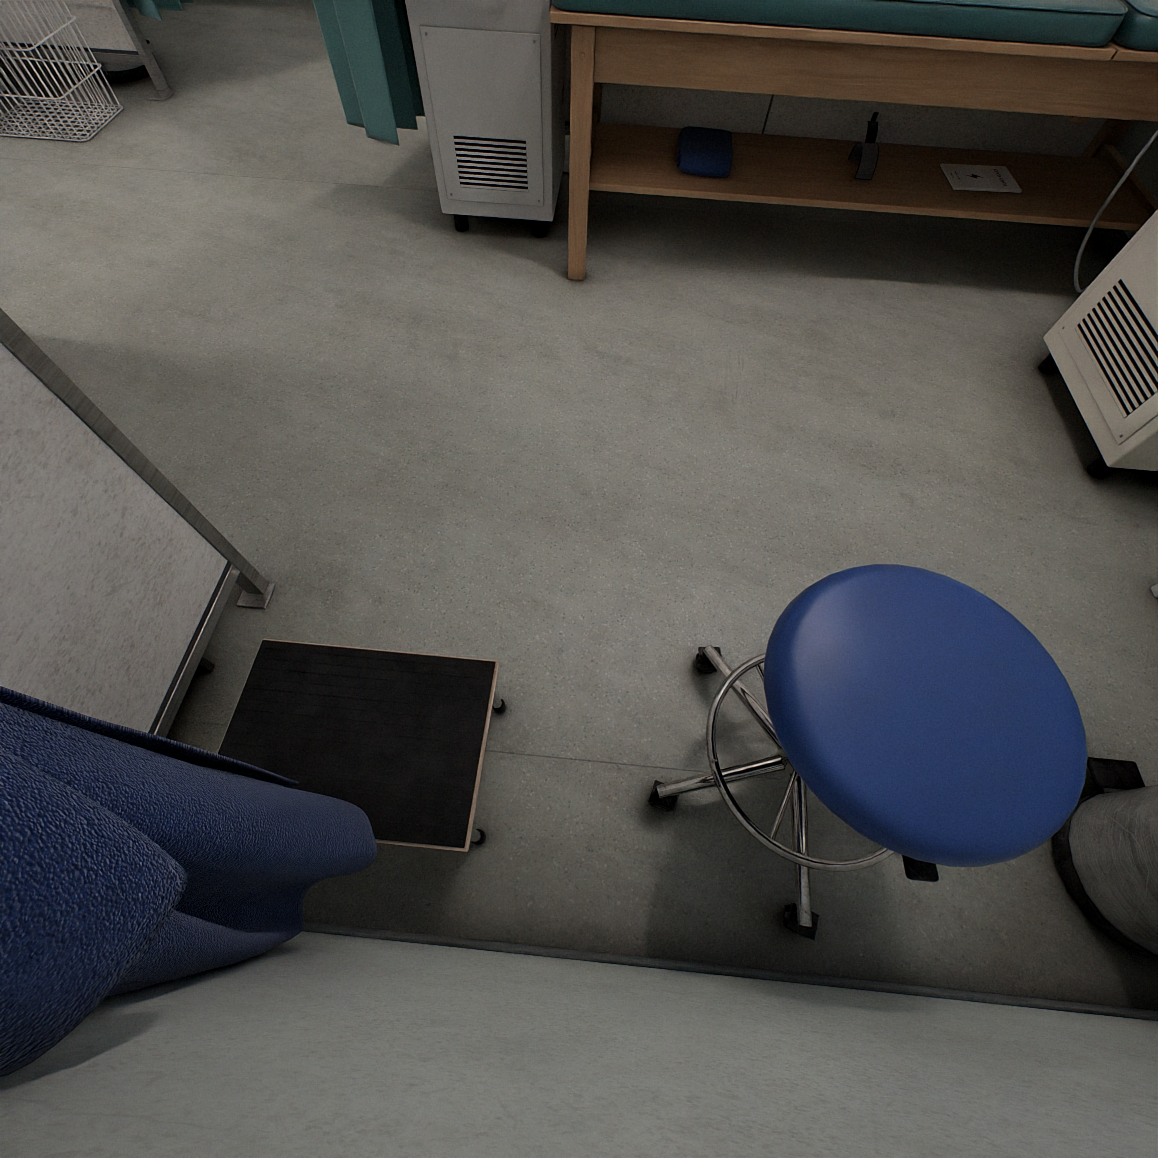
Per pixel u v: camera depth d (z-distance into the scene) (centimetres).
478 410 151.2
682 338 168.1
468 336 166.0
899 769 56.9
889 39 123.8
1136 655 120.2
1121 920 89.8
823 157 177.6
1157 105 131.4
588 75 134.8
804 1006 65.2
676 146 178.7
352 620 119.6
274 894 63.3
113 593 83.0
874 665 62.2
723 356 164.5
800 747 59.2
